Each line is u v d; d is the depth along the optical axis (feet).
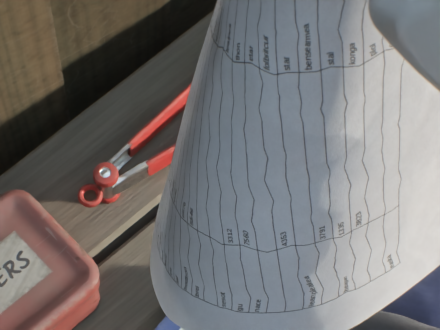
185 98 2.434
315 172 1.294
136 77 2.530
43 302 2.178
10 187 2.428
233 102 1.279
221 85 1.291
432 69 0.737
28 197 2.255
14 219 2.244
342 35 1.163
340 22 1.152
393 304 2.237
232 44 1.246
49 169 2.444
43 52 2.369
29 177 2.436
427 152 1.358
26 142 2.631
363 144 1.284
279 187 1.311
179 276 1.523
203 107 1.350
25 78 2.409
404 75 1.236
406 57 0.742
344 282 1.436
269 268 1.400
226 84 1.280
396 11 0.711
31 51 2.340
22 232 2.234
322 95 1.215
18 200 2.256
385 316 2.184
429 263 1.526
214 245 1.421
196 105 1.386
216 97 1.309
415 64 0.740
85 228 2.390
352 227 1.373
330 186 1.315
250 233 1.370
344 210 1.348
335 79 1.201
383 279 1.473
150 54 2.739
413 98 1.271
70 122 2.493
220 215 1.383
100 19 2.483
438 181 1.415
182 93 2.421
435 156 1.375
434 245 1.506
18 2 2.178
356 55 1.185
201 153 1.373
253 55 1.216
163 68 2.538
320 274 1.412
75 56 2.545
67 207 2.409
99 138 2.472
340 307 1.464
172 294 1.562
